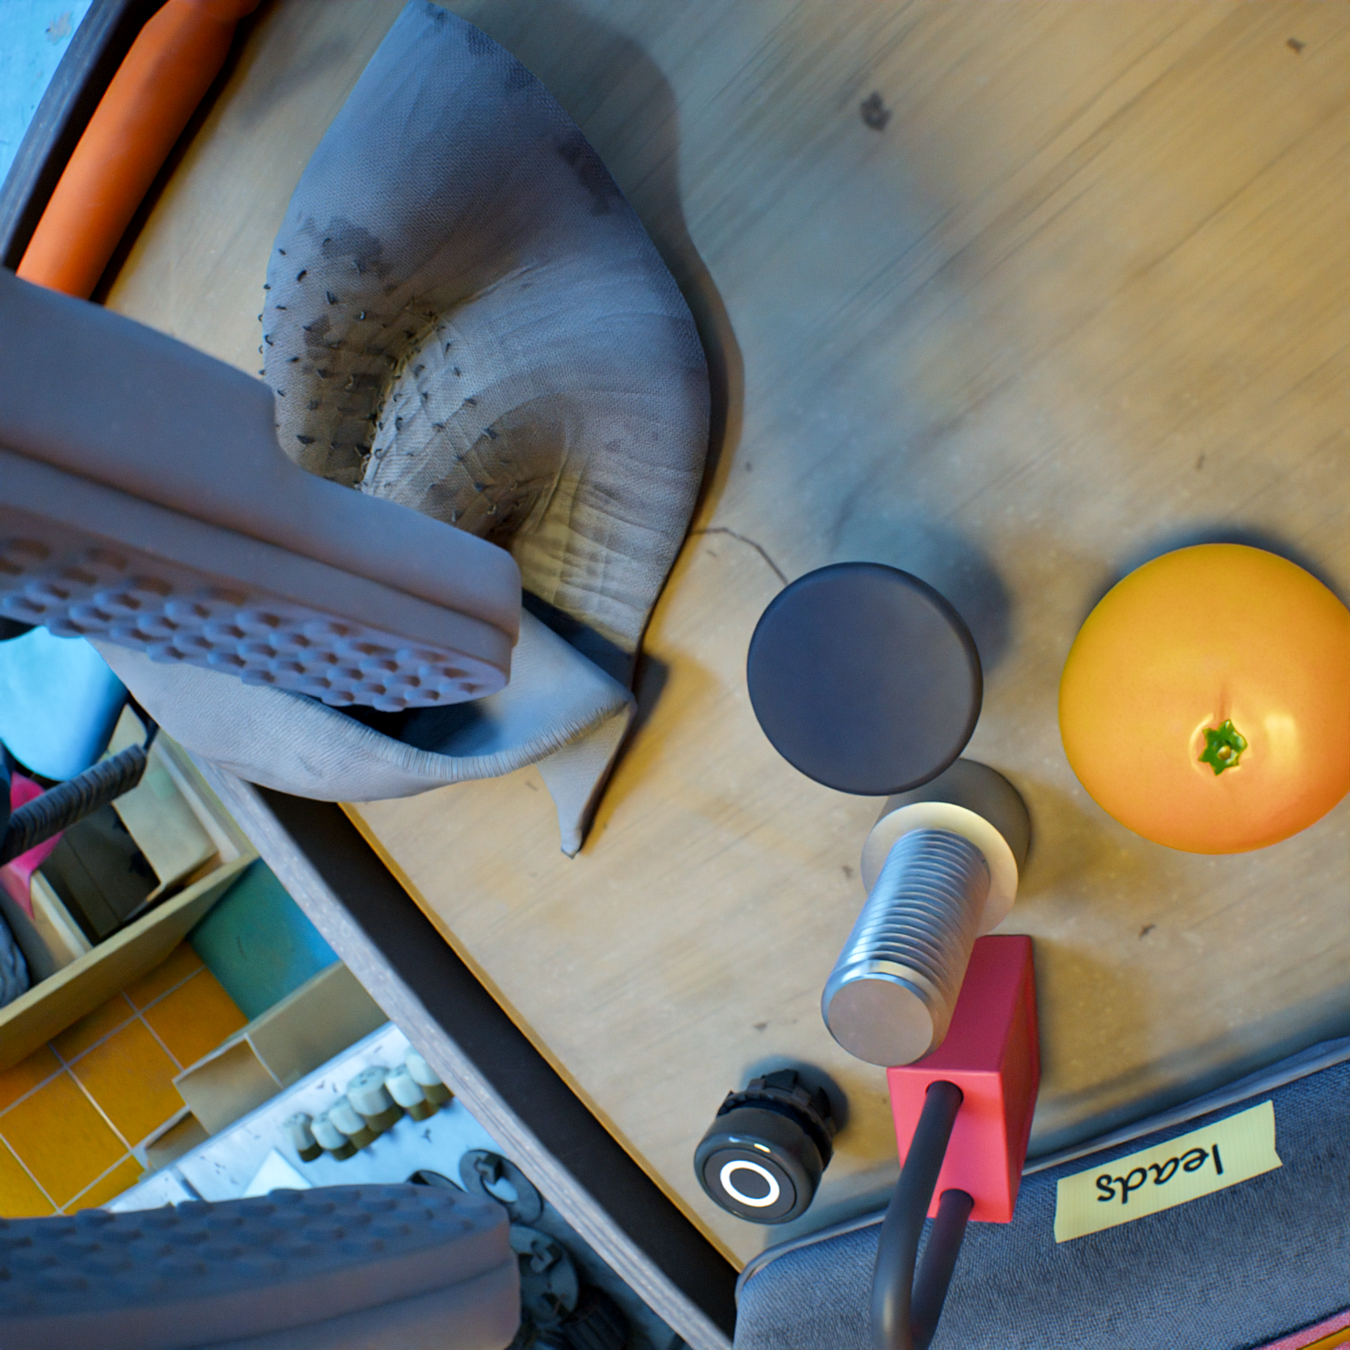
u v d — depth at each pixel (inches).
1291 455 6.11
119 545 2.09
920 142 6.47
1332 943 6.93
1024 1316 6.97
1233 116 5.56
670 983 9.69
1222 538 6.47
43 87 58.67
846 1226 8.68
